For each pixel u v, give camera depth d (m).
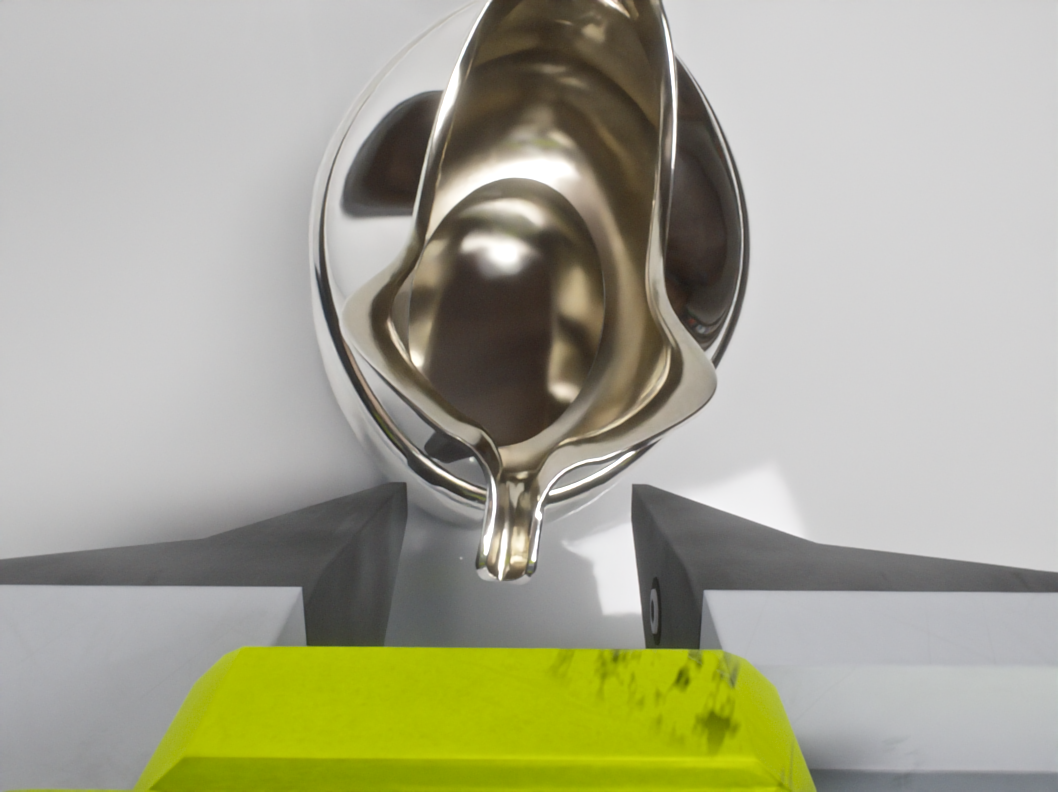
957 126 0.235
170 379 0.195
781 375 0.215
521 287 0.199
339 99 0.212
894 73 0.235
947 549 0.213
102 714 0.065
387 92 0.147
